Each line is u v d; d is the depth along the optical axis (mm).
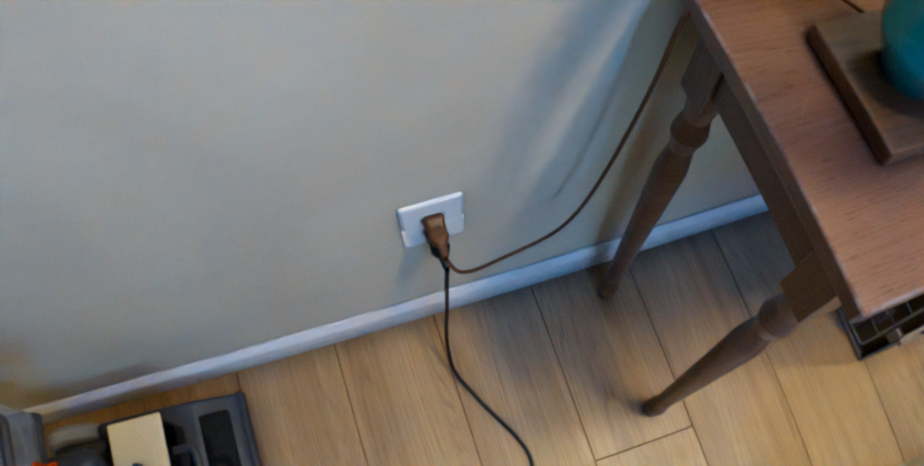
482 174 895
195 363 1202
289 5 535
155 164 663
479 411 1247
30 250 722
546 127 835
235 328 1117
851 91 532
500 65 694
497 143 835
